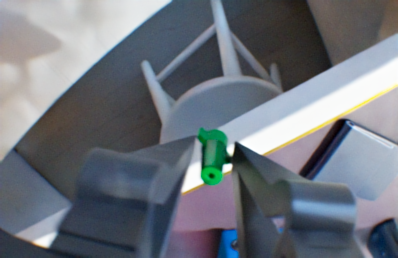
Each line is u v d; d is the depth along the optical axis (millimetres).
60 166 1149
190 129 555
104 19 245
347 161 207
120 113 1030
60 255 51
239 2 840
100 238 56
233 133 211
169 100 804
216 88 508
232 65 572
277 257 72
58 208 1164
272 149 206
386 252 263
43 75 269
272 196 82
